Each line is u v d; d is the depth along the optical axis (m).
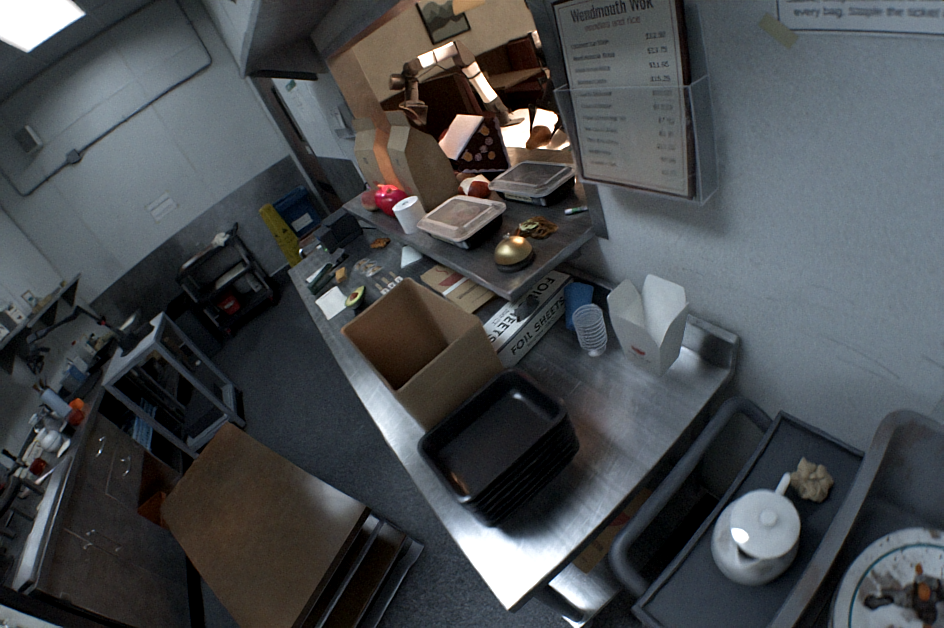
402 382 0.975
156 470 2.078
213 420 2.468
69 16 1.862
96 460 1.531
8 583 0.825
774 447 0.567
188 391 3.303
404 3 0.848
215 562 1.240
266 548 1.228
